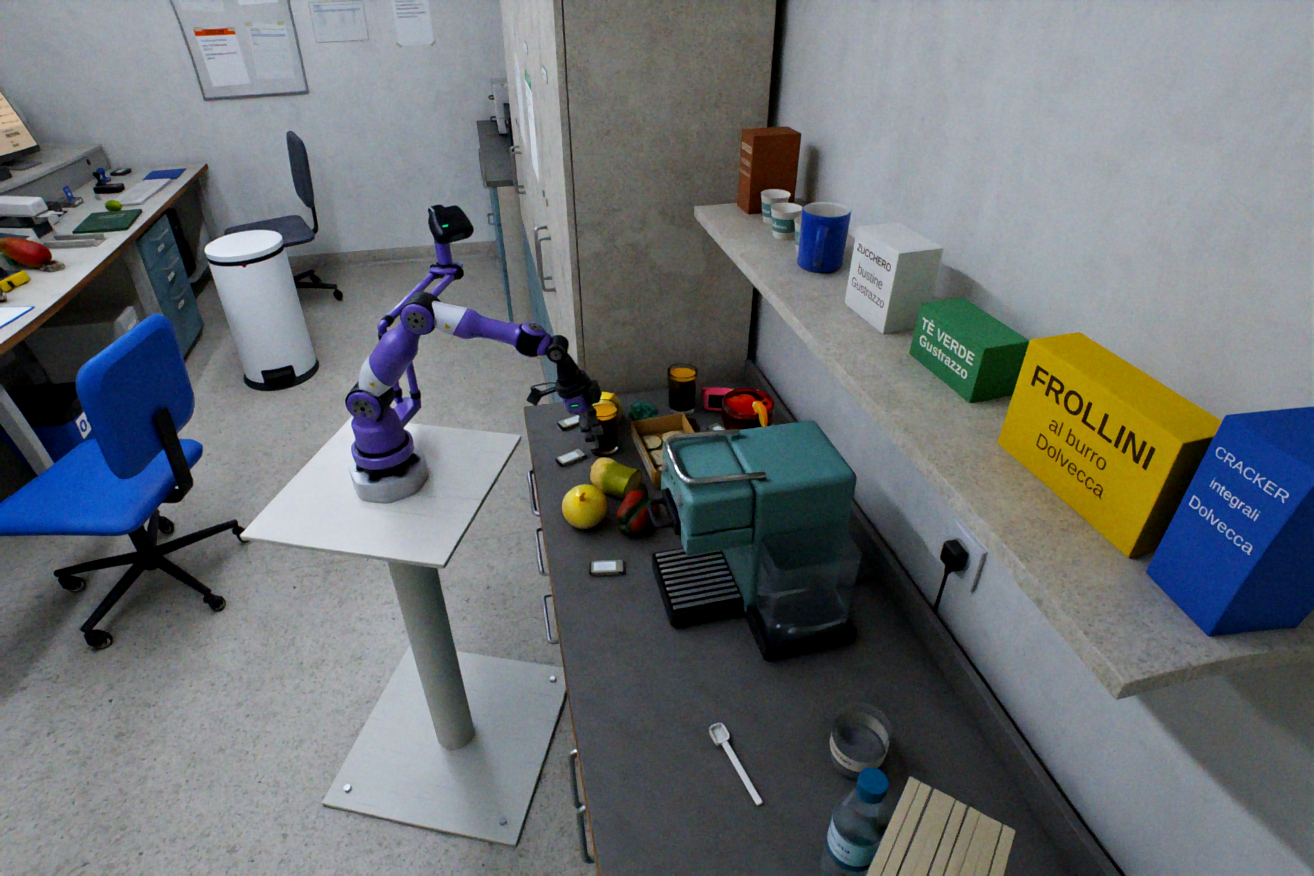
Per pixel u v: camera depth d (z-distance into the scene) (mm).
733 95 1567
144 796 1888
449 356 3897
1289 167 613
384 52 4317
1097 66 776
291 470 3061
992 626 1097
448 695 1880
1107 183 786
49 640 2309
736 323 1876
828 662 1186
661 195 1646
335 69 4300
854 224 1353
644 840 948
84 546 2661
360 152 4585
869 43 1221
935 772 1026
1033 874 907
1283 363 630
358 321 4241
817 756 1049
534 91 2003
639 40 1464
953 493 741
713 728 1078
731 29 1494
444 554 1362
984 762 1037
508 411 3450
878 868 637
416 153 4669
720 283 1802
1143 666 556
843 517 1172
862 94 1267
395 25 4254
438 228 1565
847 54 1297
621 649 1205
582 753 1052
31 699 2141
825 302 1118
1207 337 693
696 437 1189
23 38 3934
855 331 1036
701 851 937
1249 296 650
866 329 1041
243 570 2574
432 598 1699
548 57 1574
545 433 1727
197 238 4610
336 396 3553
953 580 1185
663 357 1878
